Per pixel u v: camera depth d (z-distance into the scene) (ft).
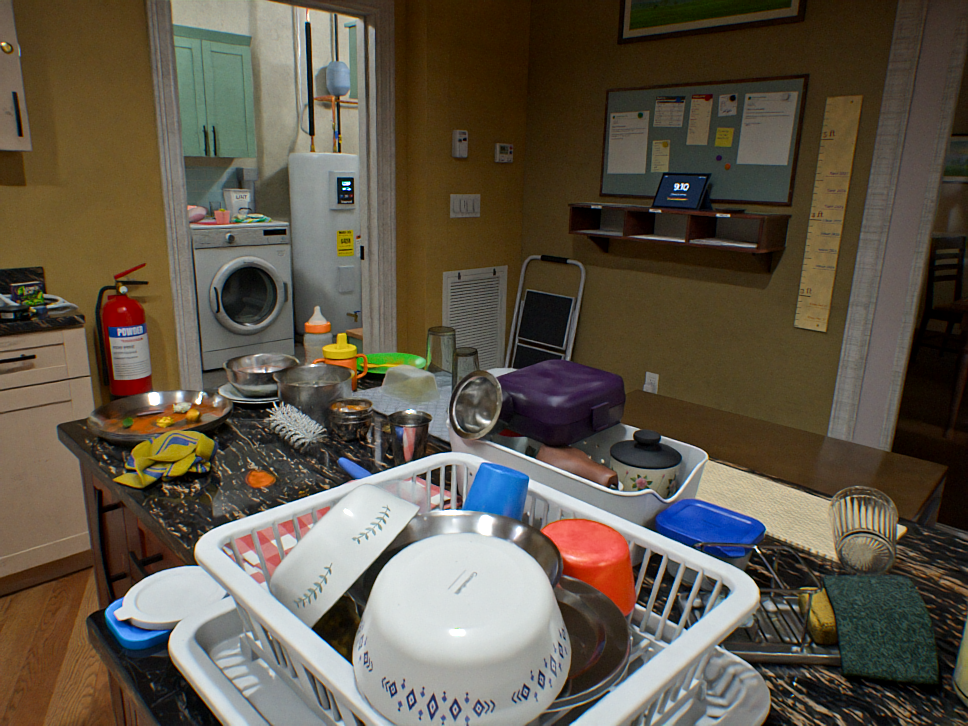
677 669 1.653
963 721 2.064
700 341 10.727
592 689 1.557
